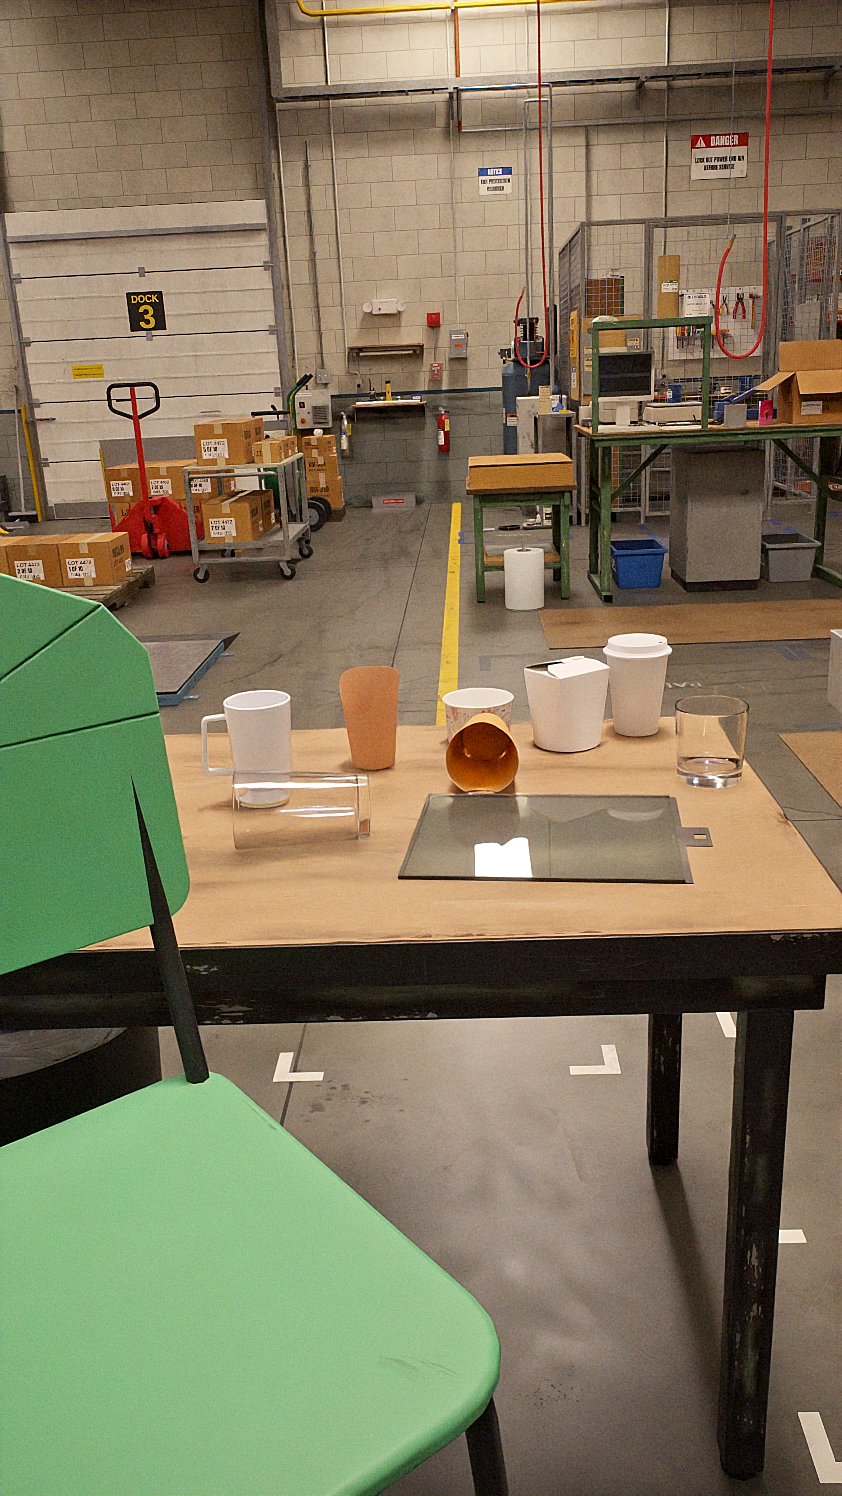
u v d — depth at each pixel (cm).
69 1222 77.5
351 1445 60.4
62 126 990.1
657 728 154.6
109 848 88.1
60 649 84.4
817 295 961.5
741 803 129.1
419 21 957.6
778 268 820.2
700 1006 106.8
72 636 84.8
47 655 83.8
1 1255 74.9
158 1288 71.5
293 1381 64.4
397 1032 216.1
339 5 955.2
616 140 982.8
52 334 1038.9
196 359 1042.9
